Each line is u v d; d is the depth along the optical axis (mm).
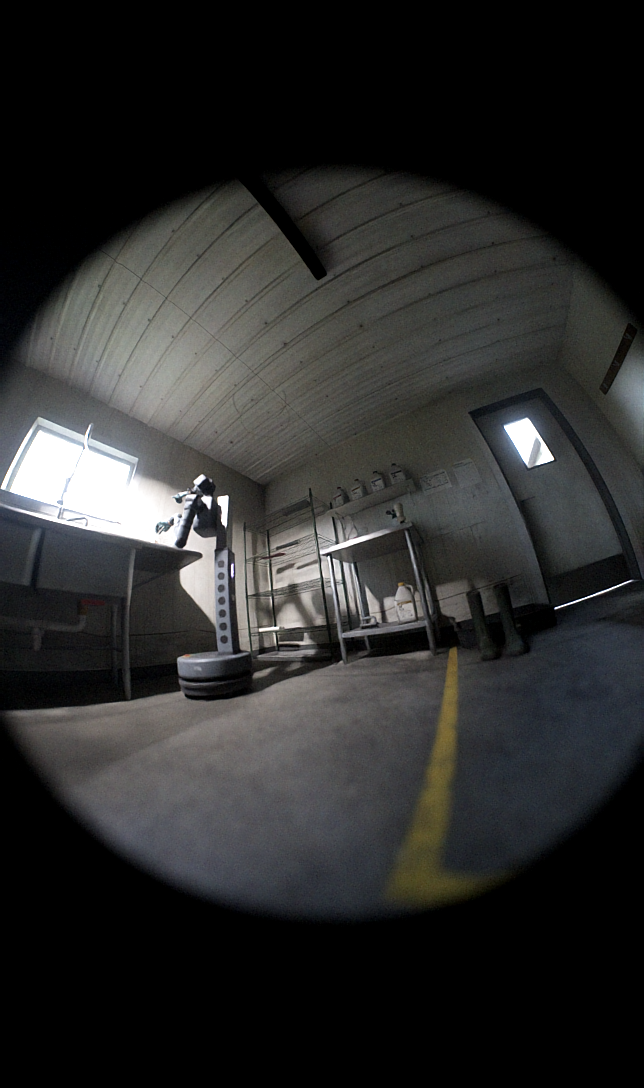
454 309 1193
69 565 717
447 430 2035
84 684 867
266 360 1538
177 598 1737
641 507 956
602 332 731
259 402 1938
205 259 699
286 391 1883
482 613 1054
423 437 2161
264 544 2980
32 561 557
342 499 2286
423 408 2220
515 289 916
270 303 1103
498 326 1269
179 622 1683
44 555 611
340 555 1884
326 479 2707
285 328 1309
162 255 568
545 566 1461
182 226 456
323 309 1208
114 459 1494
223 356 1406
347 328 1375
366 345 1532
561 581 1364
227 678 1004
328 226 658
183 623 1714
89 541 833
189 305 948
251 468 2845
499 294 995
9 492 649
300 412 2159
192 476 2196
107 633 1135
